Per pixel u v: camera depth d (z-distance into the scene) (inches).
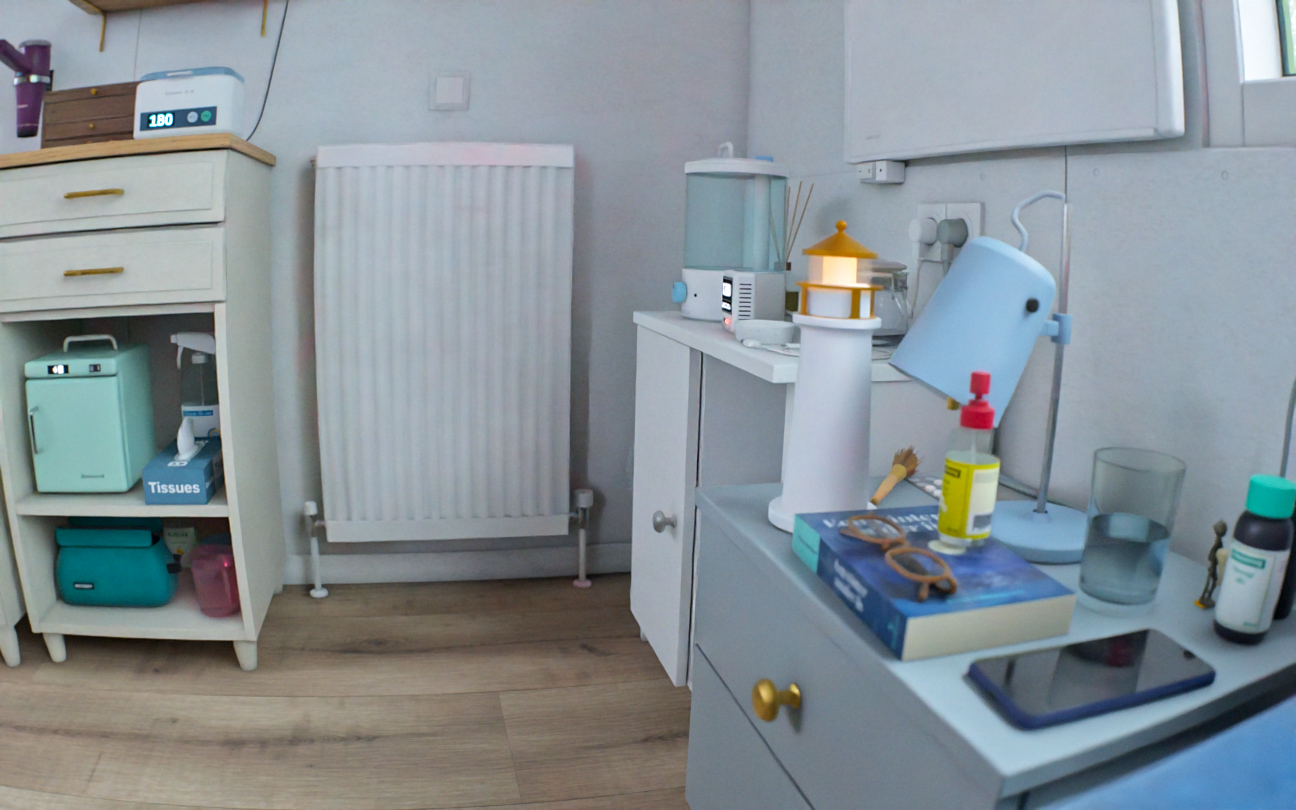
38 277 44.54
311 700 50.75
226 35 59.45
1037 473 36.71
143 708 46.32
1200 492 26.77
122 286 46.27
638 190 70.33
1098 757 14.70
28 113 52.68
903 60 43.80
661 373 52.92
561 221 65.74
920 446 38.12
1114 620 20.25
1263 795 7.36
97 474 49.63
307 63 61.72
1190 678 15.98
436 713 50.86
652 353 54.88
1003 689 16.52
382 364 64.26
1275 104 22.36
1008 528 25.96
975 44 37.14
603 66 67.60
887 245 49.74
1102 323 32.18
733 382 47.83
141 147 44.60
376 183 61.57
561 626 64.62
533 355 66.99
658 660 59.56
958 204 41.63
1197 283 26.71
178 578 56.71
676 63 68.97
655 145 69.93
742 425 48.44
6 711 41.94
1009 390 23.92
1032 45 32.97
